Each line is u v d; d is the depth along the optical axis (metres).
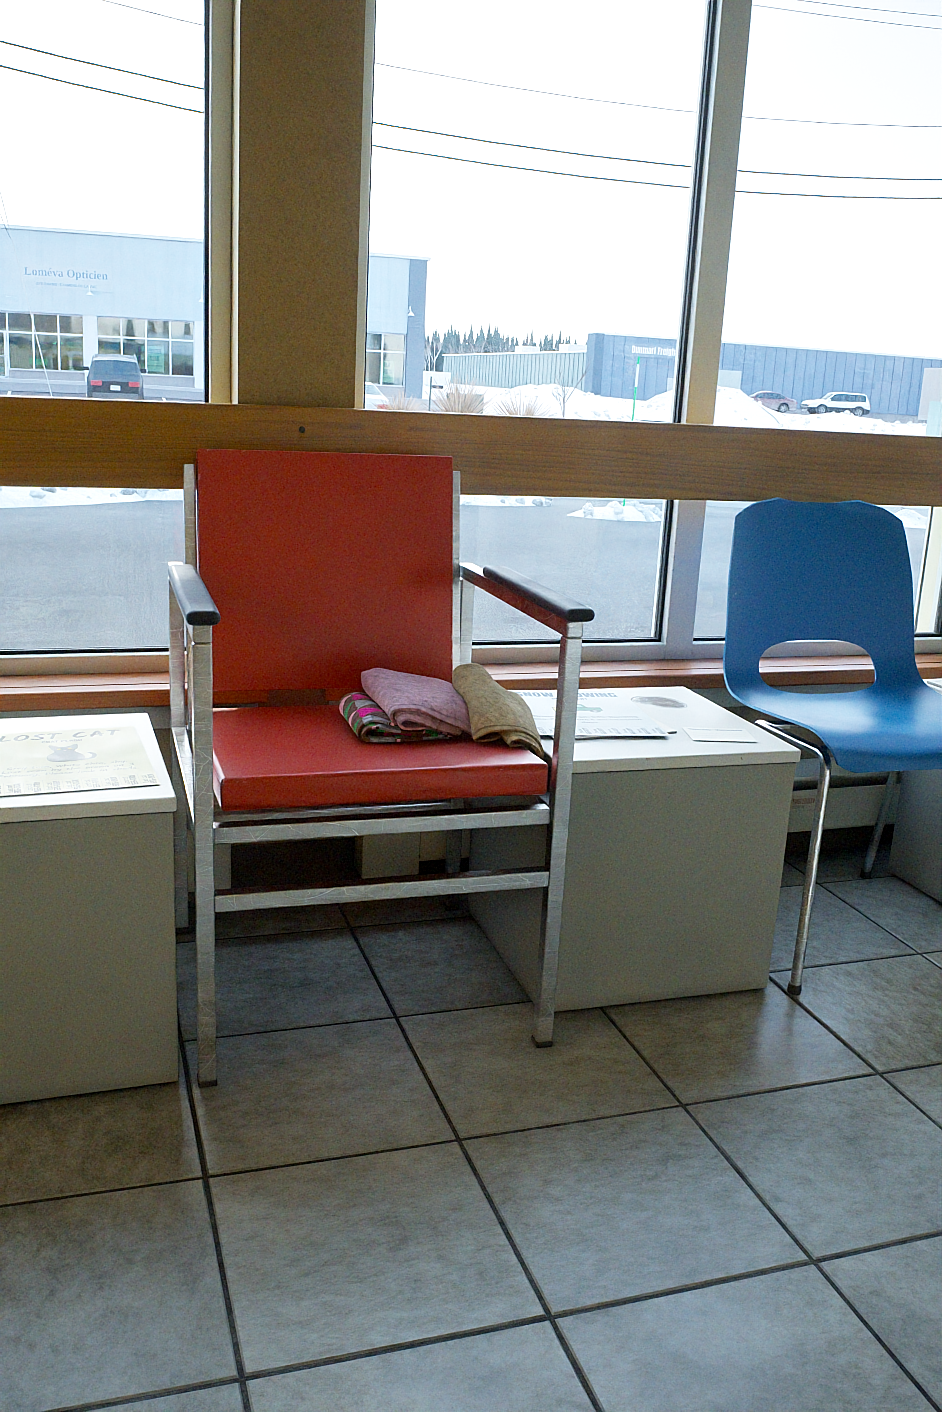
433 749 1.718
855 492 2.366
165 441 1.941
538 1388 1.162
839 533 2.277
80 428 1.895
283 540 1.942
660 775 1.814
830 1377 1.191
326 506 1.957
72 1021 1.561
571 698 1.642
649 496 2.231
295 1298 1.263
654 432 2.200
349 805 2.132
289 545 1.946
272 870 2.247
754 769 1.861
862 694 2.264
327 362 2.037
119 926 1.549
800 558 2.257
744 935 1.940
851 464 2.346
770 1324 1.258
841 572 2.280
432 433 2.073
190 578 1.669
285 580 1.950
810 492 2.334
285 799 1.565
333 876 2.289
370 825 1.617
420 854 2.264
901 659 2.309
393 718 1.737
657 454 2.213
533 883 1.701
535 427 2.127
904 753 1.906
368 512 1.978
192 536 1.926
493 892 2.073
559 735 1.653
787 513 2.248
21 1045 1.546
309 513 1.950
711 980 1.945
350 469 1.964
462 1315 1.252
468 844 2.290
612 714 2.006
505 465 2.129
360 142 1.959
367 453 2.048
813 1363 1.208
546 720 1.947
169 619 1.940
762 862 1.912
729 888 1.907
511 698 1.895
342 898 1.621
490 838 2.080
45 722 1.813
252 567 1.933
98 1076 1.594
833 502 2.357
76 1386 1.133
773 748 1.874
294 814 2.090
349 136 1.952
